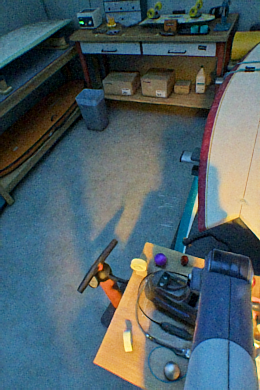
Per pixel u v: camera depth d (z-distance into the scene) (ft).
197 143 8.456
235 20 7.072
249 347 0.892
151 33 7.301
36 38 7.373
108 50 8.083
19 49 6.966
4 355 5.125
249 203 3.033
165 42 7.218
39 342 5.189
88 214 7.168
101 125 9.471
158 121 9.565
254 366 0.849
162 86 8.653
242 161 3.484
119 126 9.710
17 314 5.623
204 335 0.932
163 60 9.284
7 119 9.175
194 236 4.666
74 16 9.379
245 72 5.055
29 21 9.100
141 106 10.407
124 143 8.996
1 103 6.621
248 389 0.756
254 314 2.477
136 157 8.429
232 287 1.114
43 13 9.569
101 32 7.806
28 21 9.063
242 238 4.594
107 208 7.211
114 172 8.115
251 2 7.112
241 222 4.810
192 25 7.248
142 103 10.546
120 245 6.388
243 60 5.395
